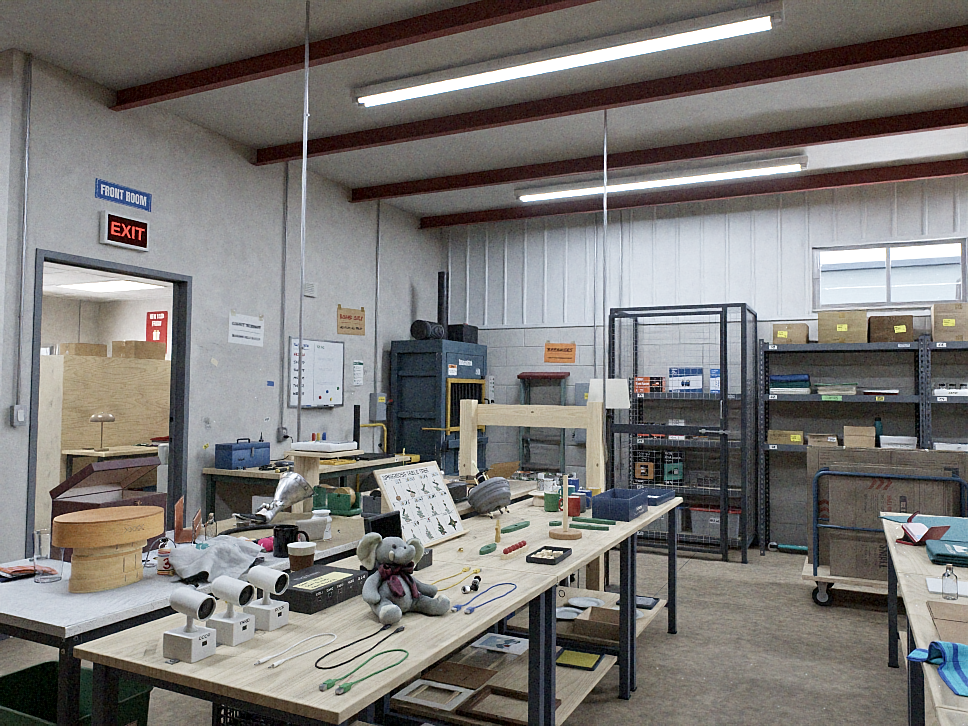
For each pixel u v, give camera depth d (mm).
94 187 4443
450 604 2062
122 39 3905
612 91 4442
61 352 6817
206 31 3808
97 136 4464
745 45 3897
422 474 3021
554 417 4750
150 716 3044
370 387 7003
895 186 6305
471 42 3897
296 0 3495
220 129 5246
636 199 6830
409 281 7642
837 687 3424
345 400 6652
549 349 7630
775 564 5889
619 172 6167
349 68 4228
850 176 6052
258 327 5671
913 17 3590
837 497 4706
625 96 4405
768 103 4670
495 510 3518
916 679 2399
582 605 4029
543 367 7653
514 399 7783
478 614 1973
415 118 4993
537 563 2563
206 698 1559
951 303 5713
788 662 3737
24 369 4057
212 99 4703
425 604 1961
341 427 6596
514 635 3627
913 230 6240
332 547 2598
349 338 6712
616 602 4062
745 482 5927
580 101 4529
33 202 4109
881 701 3272
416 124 5045
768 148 5135
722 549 5950
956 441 6042
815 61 3951
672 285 7111
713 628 4265
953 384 5701
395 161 5936
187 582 2081
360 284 6871
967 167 5696
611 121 5009
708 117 4918
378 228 7106
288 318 5980
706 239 6988
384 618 1831
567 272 7587
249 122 5102
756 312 6723
